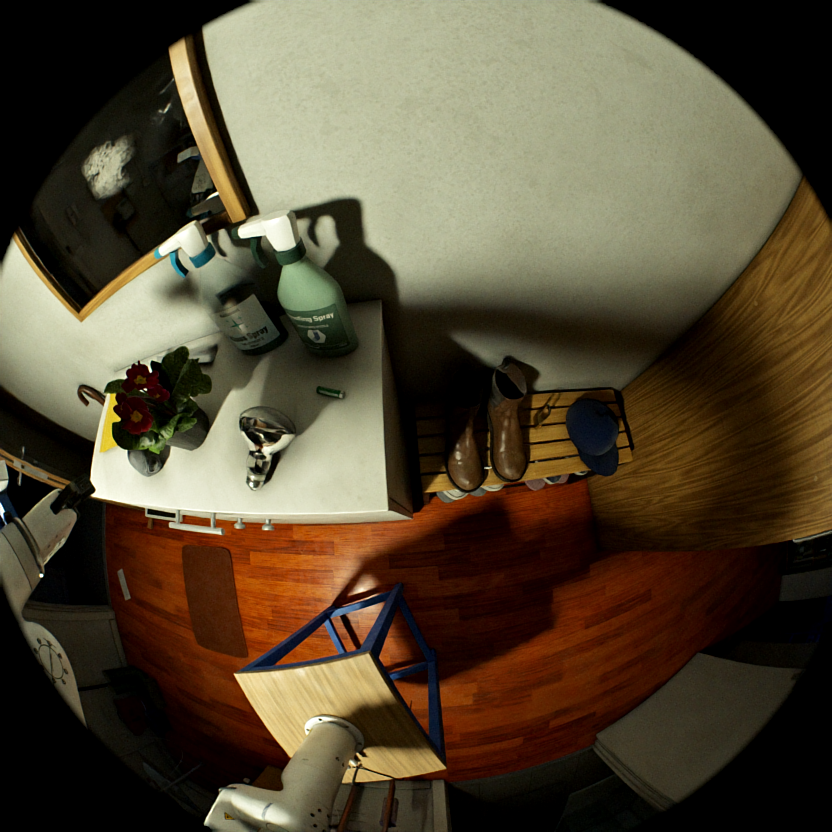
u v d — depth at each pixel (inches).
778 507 8.98
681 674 26.25
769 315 8.98
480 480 27.61
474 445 27.42
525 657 35.52
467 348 24.08
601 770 18.40
